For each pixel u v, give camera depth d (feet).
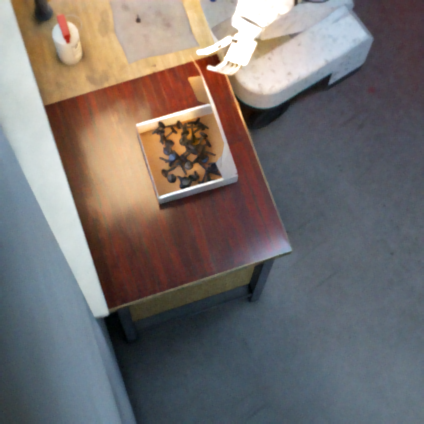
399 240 12.732
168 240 9.751
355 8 13.693
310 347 12.303
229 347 12.281
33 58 10.296
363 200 12.880
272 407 12.078
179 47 10.366
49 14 10.391
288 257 12.634
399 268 12.624
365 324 12.403
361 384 12.183
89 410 4.040
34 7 10.468
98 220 9.795
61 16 9.618
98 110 10.137
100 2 10.502
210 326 12.353
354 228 12.766
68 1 10.497
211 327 12.349
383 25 13.626
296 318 12.406
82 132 10.063
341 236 12.731
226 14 12.244
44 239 4.744
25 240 3.522
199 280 9.644
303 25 12.064
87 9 10.475
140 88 10.219
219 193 9.905
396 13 13.685
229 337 12.318
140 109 10.150
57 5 10.481
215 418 12.025
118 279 9.625
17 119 9.340
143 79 10.249
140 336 12.297
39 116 9.354
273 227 9.813
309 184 12.928
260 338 12.322
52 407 2.604
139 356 12.224
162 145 10.035
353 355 12.286
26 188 4.605
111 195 9.874
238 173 9.971
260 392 12.128
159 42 10.378
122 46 10.355
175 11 10.487
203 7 12.265
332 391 12.150
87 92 10.197
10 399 1.875
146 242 9.740
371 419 12.062
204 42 10.392
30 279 3.203
